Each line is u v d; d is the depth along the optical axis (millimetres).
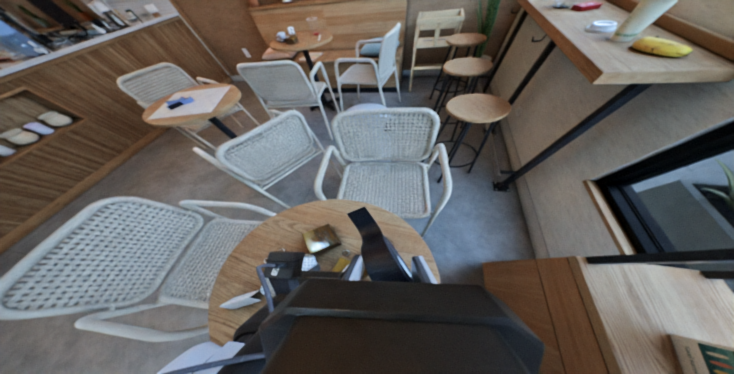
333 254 485
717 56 507
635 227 677
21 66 1397
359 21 1947
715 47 518
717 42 515
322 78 2282
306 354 56
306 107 2319
